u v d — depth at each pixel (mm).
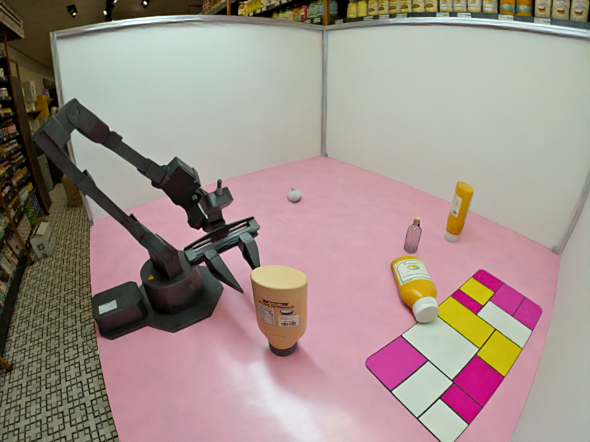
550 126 566
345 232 788
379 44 961
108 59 672
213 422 318
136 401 327
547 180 624
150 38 730
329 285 595
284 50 1076
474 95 745
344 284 597
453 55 744
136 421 296
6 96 1819
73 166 303
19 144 2223
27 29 2182
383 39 937
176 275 493
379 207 927
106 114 750
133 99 791
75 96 651
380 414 329
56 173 3718
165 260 456
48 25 2376
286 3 1515
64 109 251
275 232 791
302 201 969
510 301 496
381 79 1026
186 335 464
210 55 896
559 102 517
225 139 1092
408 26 827
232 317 512
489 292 532
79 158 741
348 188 1071
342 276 621
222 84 981
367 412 334
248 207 931
